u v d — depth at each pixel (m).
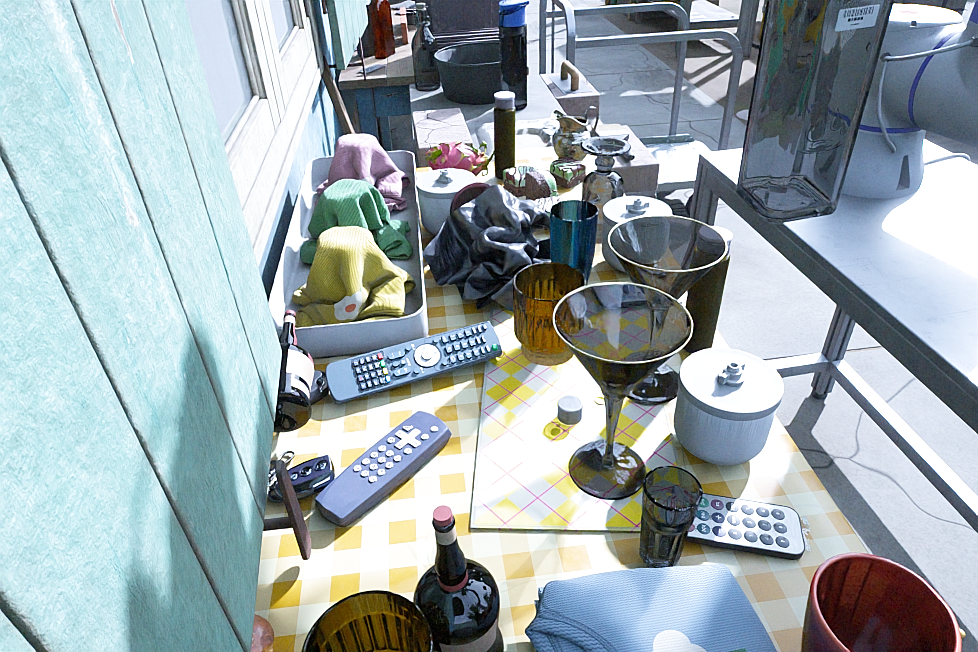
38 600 0.207
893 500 1.504
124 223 0.320
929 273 0.940
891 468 1.580
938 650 0.421
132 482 0.288
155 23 0.411
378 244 1.007
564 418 0.698
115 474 0.273
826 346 1.708
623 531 0.592
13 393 0.210
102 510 0.257
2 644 0.187
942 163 1.249
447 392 0.758
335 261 0.829
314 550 0.592
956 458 1.595
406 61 2.110
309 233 1.089
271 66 1.042
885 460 1.601
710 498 0.606
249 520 0.467
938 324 0.842
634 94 4.038
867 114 1.095
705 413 0.604
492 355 0.782
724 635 0.475
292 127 1.168
